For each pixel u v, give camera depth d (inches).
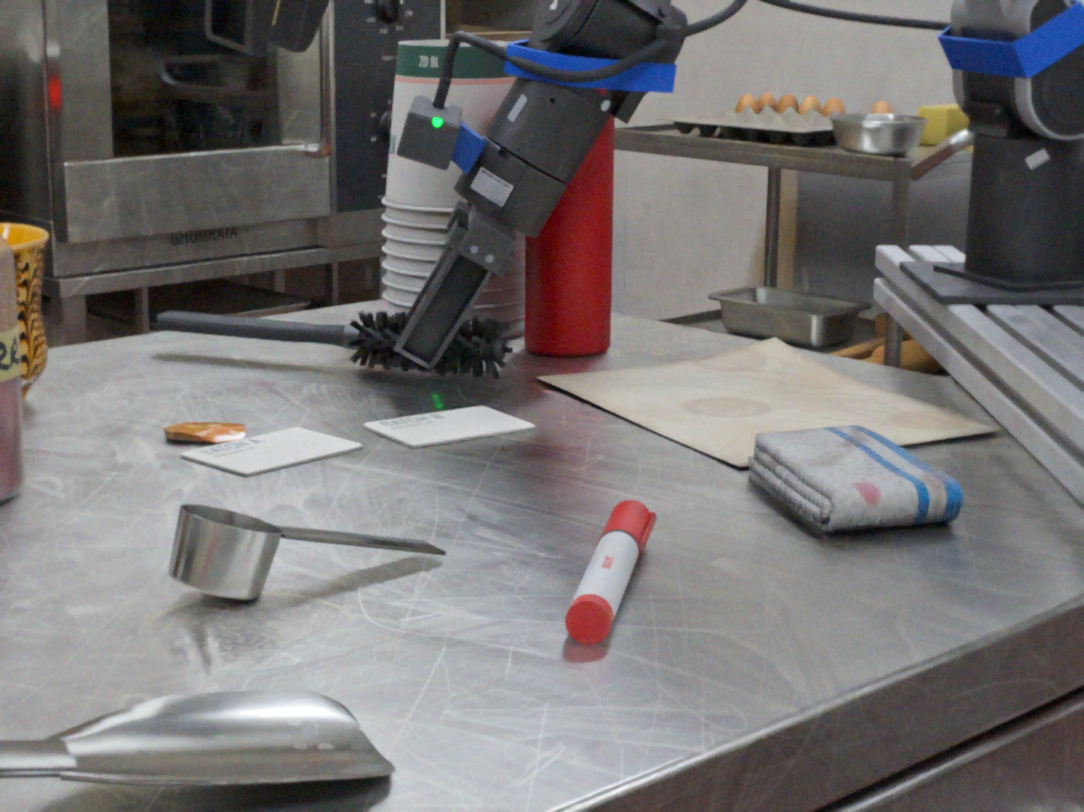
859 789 27.73
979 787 29.41
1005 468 37.74
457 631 28.47
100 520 33.74
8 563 31.36
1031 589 30.61
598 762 23.96
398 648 27.76
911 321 50.23
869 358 115.36
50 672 26.71
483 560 31.77
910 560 32.00
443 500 35.17
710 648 27.89
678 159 147.86
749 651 27.79
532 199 43.65
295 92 124.68
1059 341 41.93
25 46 115.20
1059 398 36.74
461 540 32.82
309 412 41.65
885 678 26.89
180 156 119.55
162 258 121.92
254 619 28.89
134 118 143.76
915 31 130.47
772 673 26.95
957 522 34.15
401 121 48.76
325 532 30.85
